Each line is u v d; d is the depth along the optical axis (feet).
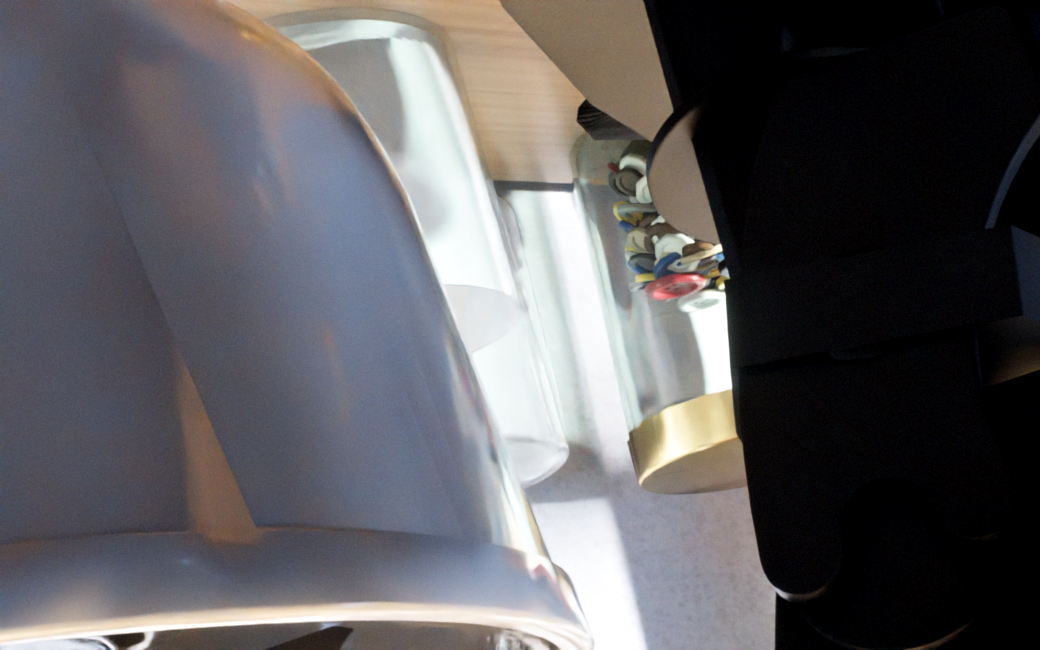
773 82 0.958
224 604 0.922
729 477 2.503
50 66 1.018
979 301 0.834
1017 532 0.806
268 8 2.040
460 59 2.238
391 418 1.068
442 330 1.184
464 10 2.129
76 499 0.915
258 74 1.128
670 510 2.645
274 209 1.074
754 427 0.846
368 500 1.019
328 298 1.073
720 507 2.689
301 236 1.081
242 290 1.026
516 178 2.601
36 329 0.945
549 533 2.538
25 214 0.970
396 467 1.050
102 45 1.047
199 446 0.962
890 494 0.825
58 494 0.912
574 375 2.633
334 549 0.976
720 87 0.957
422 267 1.205
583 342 2.657
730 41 0.988
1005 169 0.861
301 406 1.016
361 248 1.127
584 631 1.179
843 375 0.844
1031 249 0.846
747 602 2.663
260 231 1.057
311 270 1.073
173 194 1.026
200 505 0.947
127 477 0.933
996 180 0.860
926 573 0.807
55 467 0.917
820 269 0.864
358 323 1.085
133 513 0.926
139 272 0.990
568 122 2.463
